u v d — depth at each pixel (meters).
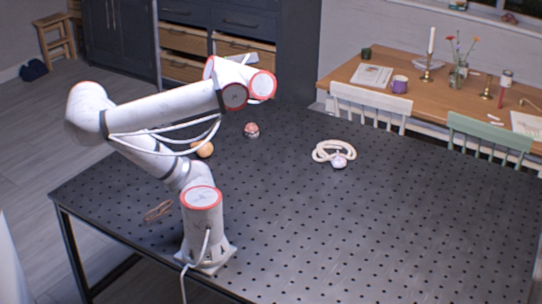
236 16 3.676
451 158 2.083
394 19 3.632
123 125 1.244
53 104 4.259
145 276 2.537
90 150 3.597
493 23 3.197
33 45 4.915
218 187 1.888
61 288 2.422
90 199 1.805
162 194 1.843
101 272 2.544
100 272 2.543
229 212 1.761
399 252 1.586
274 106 2.472
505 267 1.505
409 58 3.172
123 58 4.613
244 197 1.838
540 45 3.079
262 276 1.497
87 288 2.091
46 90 4.521
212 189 1.488
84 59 5.200
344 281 1.479
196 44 4.040
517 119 2.472
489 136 2.123
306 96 4.152
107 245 2.729
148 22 4.233
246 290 1.446
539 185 1.906
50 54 5.130
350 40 3.916
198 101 1.267
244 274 1.503
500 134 2.088
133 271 2.564
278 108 2.461
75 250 1.972
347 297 1.422
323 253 1.586
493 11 3.343
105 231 1.719
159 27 4.189
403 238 1.645
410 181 1.934
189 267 1.522
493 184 1.915
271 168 2.003
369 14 3.728
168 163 1.494
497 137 2.102
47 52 4.870
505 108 2.582
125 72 4.758
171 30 4.132
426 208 1.785
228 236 1.652
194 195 1.461
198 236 1.458
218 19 3.779
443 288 1.441
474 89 2.785
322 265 1.539
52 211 2.968
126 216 1.726
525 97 2.724
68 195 1.819
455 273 1.494
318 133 2.249
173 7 3.976
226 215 1.747
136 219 1.714
